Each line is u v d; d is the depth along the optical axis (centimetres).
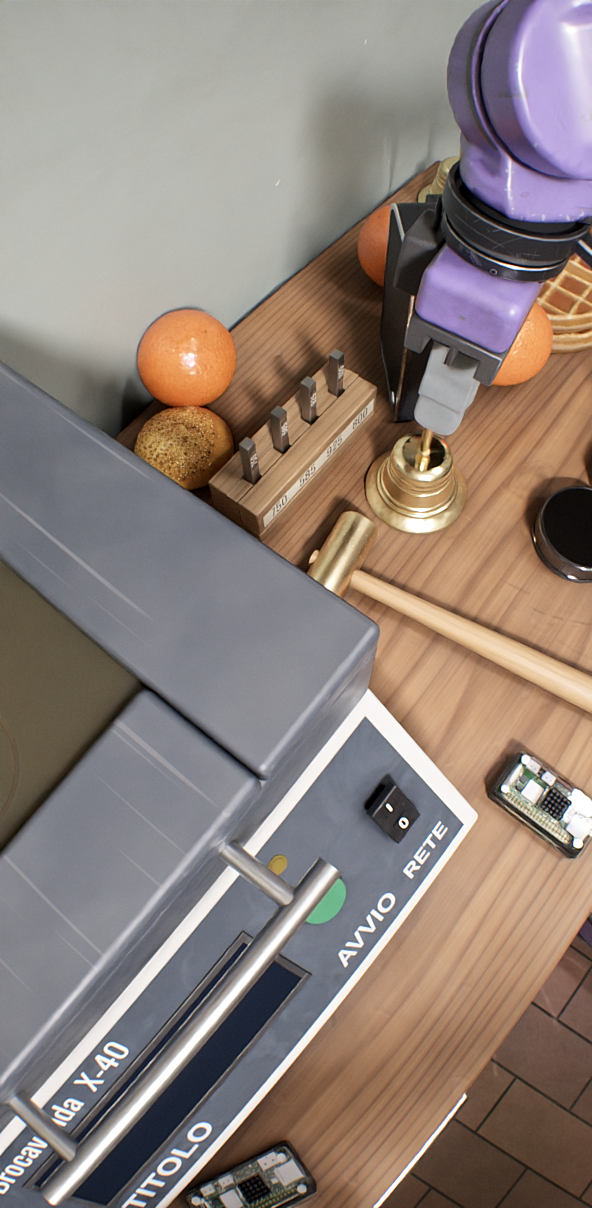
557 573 49.2
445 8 54.6
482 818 43.1
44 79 31.6
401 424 54.9
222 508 50.7
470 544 50.6
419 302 31.3
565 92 21.3
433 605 46.8
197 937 27.5
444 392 38.8
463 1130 104.3
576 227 28.6
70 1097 25.0
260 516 47.9
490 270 29.5
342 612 23.5
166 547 24.6
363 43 49.8
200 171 46.0
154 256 48.1
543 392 56.0
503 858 42.0
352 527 48.0
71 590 24.1
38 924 19.7
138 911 19.9
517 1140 103.0
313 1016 31.5
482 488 52.4
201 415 51.9
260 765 21.6
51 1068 22.7
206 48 38.6
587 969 114.6
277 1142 35.6
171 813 21.1
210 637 23.3
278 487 48.2
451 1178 100.8
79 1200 25.5
